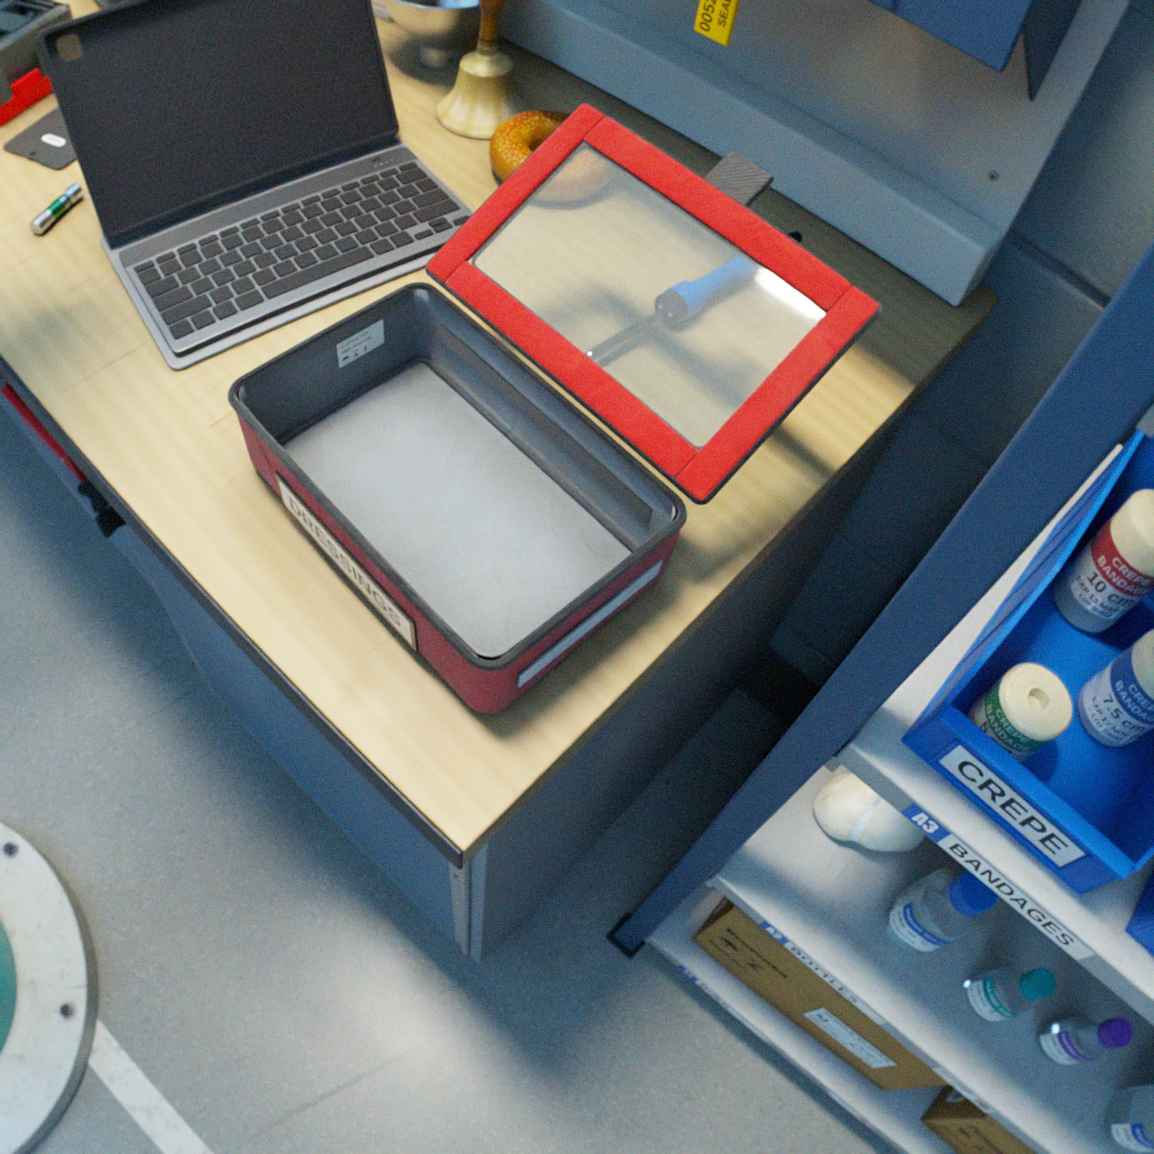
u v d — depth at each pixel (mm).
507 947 1231
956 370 830
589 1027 1189
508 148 684
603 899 1282
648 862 1317
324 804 1138
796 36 678
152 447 543
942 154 664
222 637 859
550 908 1266
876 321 683
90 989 1086
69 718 1302
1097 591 571
